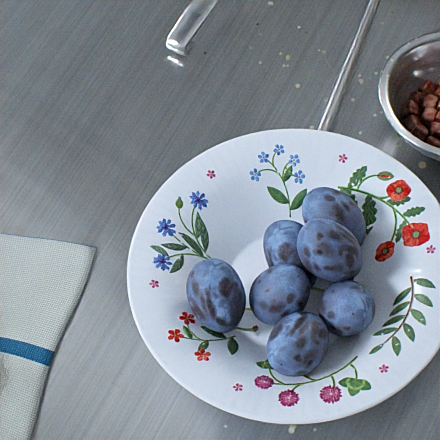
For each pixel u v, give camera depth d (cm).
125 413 70.8
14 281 76.6
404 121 78.7
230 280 68.7
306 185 75.2
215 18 87.3
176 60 85.5
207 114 82.5
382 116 80.9
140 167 80.6
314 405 65.6
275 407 65.8
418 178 73.1
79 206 79.4
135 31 87.4
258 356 70.0
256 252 75.2
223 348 69.7
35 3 90.1
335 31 85.5
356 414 69.2
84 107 84.0
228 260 74.8
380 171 73.8
